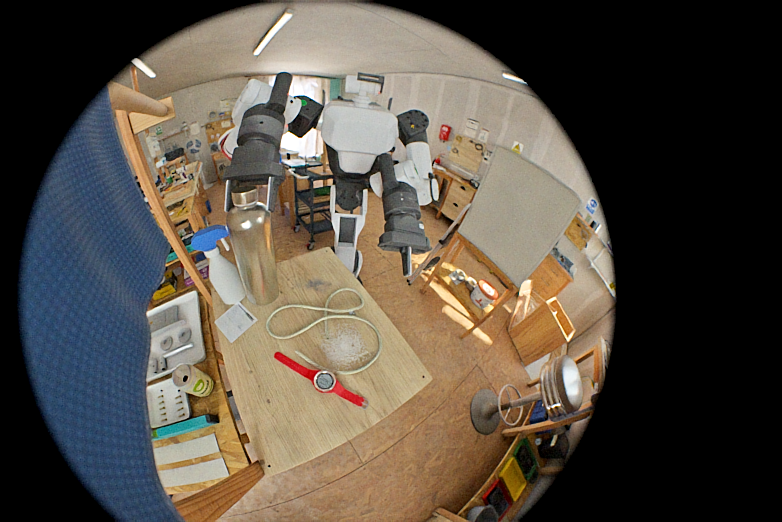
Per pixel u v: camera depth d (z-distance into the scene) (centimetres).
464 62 63.2
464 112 141.6
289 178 174.0
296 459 28.9
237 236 29.3
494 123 114.3
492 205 76.2
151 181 24.0
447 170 228.4
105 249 5.6
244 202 26.5
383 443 92.1
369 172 62.3
